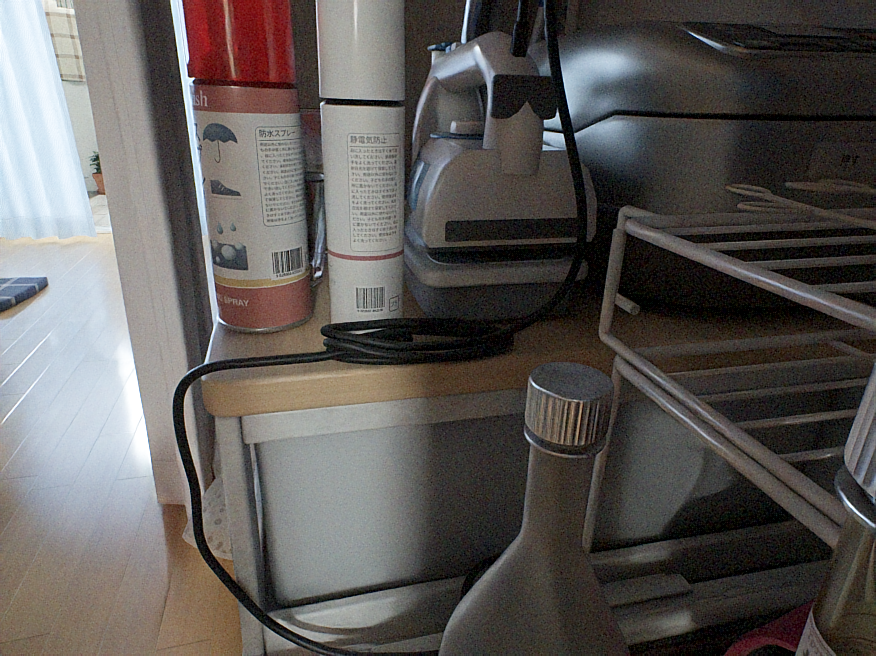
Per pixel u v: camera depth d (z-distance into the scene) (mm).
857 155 375
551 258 413
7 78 2670
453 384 364
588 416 189
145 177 848
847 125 371
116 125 868
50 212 2900
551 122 495
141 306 972
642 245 418
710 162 376
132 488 1181
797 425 494
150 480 1205
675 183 390
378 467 404
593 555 473
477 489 435
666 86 379
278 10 332
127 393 1537
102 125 865
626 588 456
